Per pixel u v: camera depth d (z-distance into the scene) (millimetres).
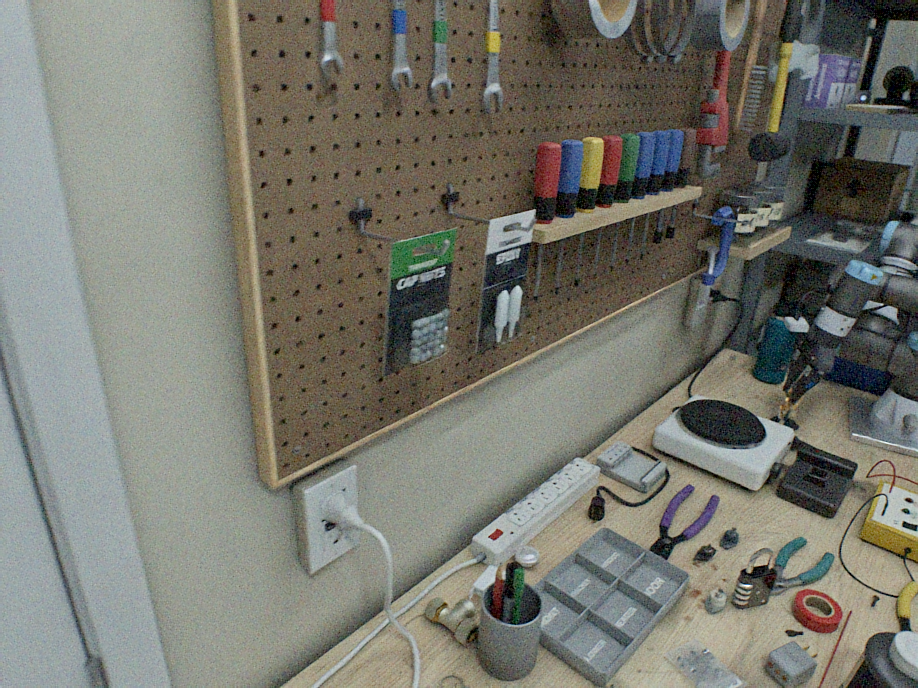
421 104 625
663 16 876
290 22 496
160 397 539
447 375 792
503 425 984
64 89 417
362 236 620
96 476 501
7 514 472
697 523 1028
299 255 571
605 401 1252
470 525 1001
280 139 521
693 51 1031
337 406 664
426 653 800
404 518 861
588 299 1012
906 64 2711
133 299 496
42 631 520
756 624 857
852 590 918
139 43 443
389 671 773
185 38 465
